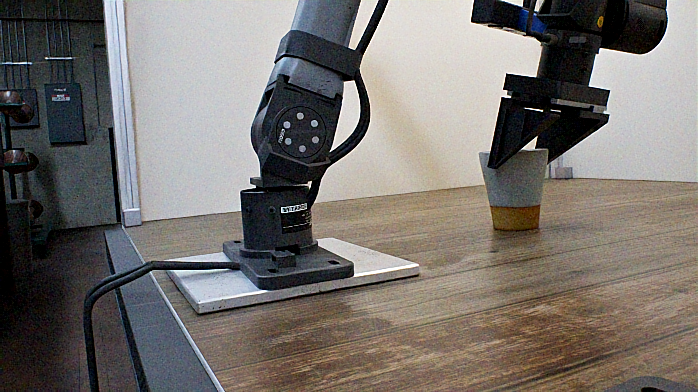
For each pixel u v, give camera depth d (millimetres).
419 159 1217
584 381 247
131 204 948
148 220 983
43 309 3199
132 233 831
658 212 718
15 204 3933
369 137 1163
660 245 518
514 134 612
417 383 257
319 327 346
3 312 3185
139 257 646
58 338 2652
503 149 624
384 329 335
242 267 467
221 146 1033
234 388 263
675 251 489
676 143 1090
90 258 4802
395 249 583
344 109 1136
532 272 449
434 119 1229
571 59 581
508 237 610
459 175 1263
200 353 317
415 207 940
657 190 965
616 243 541
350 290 430
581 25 570
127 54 957
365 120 490
